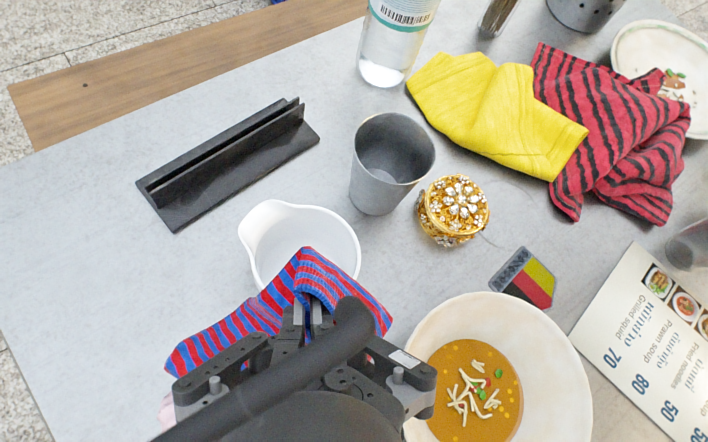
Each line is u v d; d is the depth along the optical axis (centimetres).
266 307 31.3
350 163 45.3
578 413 33.9
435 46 53.5
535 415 36.3
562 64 55.4
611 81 50.3
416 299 41.1
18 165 39.1
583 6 56.0
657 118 46.6
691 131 53.3
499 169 48.4
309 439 13.9
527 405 37.1
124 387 34.2
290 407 15.3
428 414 21.6
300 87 47.7
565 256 45.8
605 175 46.5
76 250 37.3
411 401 20.5
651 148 47.0
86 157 40.5
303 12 80.9
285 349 22.1
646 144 49.1
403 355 22.7
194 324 36.8
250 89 46.4
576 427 33.6
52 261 36.6
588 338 42.5
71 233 37.7
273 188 42.7
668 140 46.2
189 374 20.8
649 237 48.6
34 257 36.5
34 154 39.8
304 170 44.0
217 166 40.5
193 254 39.0
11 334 34.1
